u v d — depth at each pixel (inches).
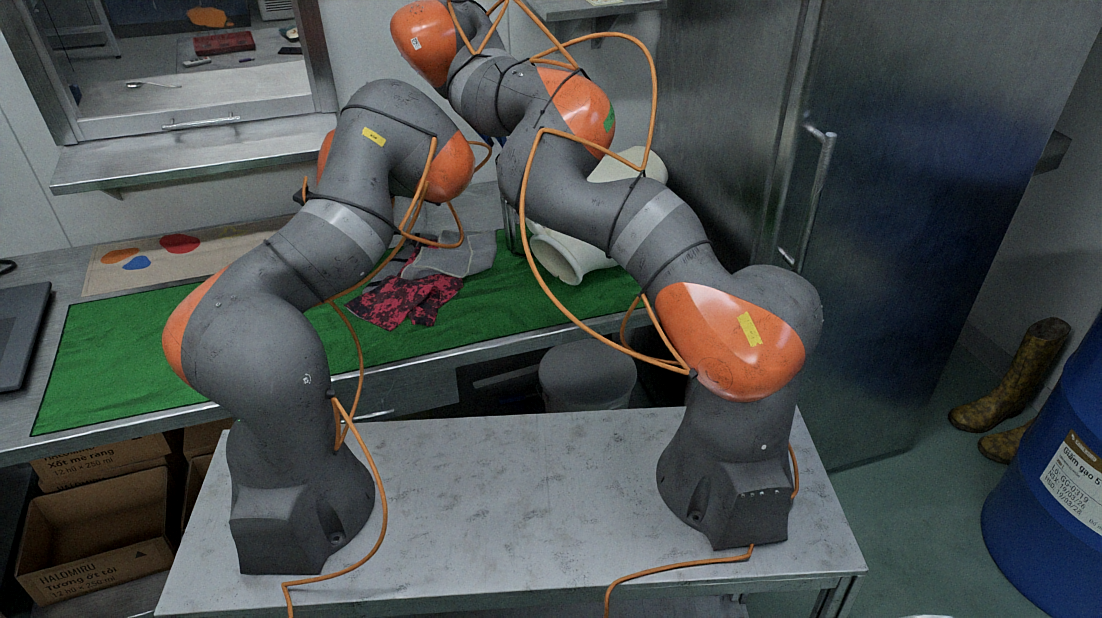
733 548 48.97
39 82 64.08
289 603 45.80
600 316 66.00
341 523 48.64
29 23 61.66
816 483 53.00
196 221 76.99
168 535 73.25
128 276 70.64
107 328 64.86
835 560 48.30
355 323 65.31
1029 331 94.48
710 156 73.44
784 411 46.30
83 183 62.92
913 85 60.21
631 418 57.78
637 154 68.84
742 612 74.78
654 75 44.44
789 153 60.84
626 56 80.77
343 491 48.48
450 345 63.06
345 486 48.65
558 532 49.91
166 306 67.18
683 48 74.27
